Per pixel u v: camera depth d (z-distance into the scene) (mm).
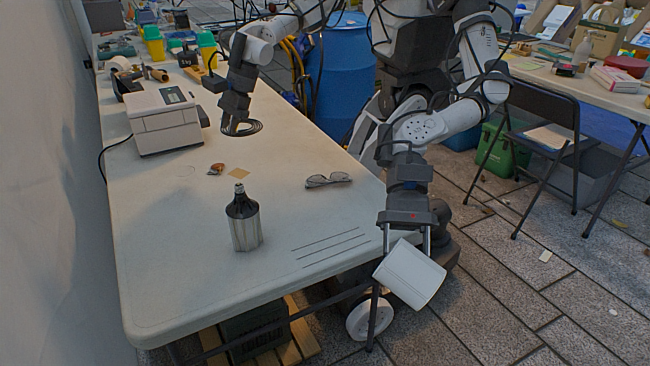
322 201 1087
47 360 666
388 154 815
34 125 1030
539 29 5023
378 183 1162
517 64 2155
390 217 757
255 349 1391
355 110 2529
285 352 1435
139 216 1030
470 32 912
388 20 1089
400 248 703
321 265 883
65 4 2476
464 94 911
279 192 1123
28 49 1246
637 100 1722
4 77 883
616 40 2157
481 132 2836
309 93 2517
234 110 1120
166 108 1232
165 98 1287
